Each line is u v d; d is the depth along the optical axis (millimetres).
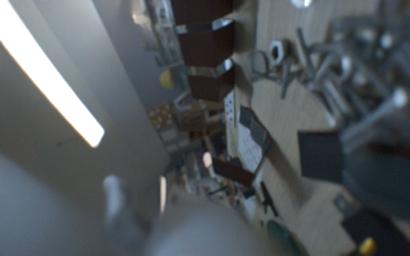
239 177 285
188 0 257
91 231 1294
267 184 378
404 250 90
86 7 1641
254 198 519
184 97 1248
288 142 240
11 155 818
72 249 1056
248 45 289
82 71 1732
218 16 273
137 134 2711
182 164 3542
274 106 255
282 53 181
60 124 1273
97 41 1830
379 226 107
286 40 181
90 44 1761
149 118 2912
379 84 82
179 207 91
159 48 2256
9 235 691
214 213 107
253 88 318
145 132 2889
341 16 114
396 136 85
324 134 130
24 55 754
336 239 178
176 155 3857
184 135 3542
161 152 3456
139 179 2587
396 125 69
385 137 86
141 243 66
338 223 169
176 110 1187
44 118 1124
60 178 1138
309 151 146
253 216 627
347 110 105
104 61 1958
